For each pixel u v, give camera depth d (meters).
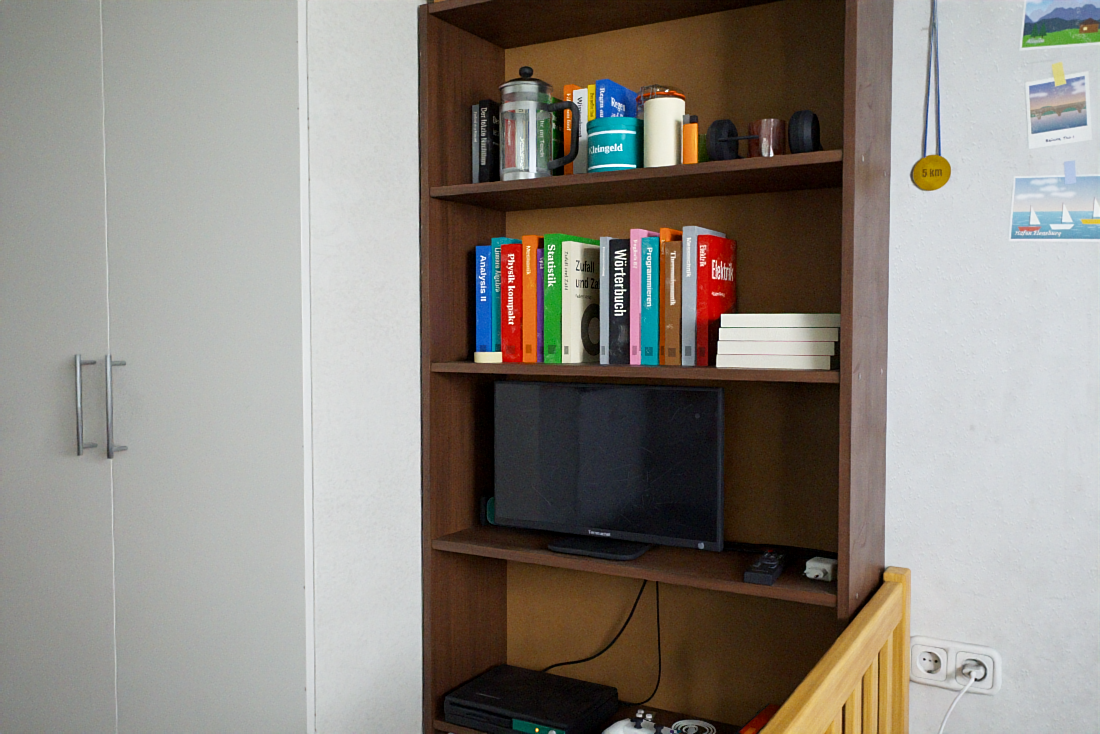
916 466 1.642
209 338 1.662
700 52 1.787
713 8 1.746
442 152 1.819
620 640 1.921
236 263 1.621
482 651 1.977
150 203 1.725
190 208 1.673
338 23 1.605
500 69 1.988
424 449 1.812
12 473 1.974
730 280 1.722
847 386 1.411
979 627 1.602
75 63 1.817
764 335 1.522
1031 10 1.527
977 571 1.600
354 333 1.656
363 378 1.679
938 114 1.597
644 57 1.844
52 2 1.844
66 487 1.884
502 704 1.764
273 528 1.602
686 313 1.640
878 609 1.441
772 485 1.750
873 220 1.516
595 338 1.843
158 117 1.705
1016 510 1.567
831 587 1.481
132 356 1.768
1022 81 1.538
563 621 1.986
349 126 1.634
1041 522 1.550
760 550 1.700
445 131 1.826
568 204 1.897
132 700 1.807
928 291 1.621
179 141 1.680
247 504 1.631
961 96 1.584
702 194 1.756
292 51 1.537
